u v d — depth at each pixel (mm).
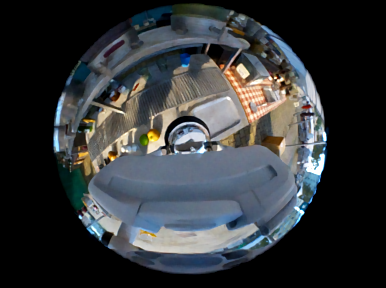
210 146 129
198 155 73
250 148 71
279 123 1420
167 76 416
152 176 50
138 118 420
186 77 404
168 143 137
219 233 1621
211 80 436
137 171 55
